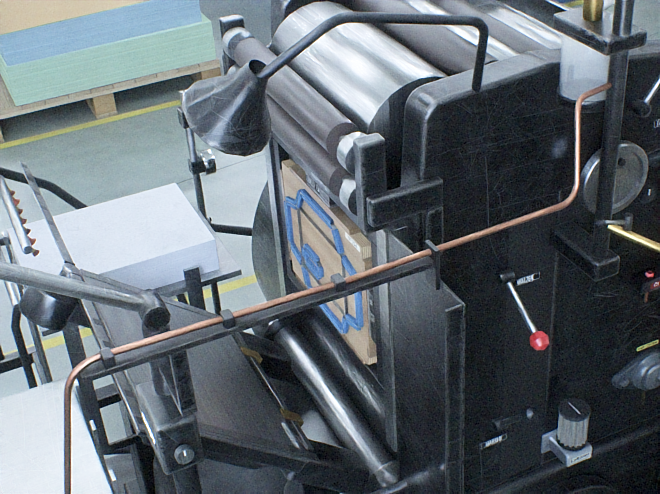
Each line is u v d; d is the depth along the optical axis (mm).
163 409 1162
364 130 1319
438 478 1344
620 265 1531
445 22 1108
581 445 1619
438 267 1144
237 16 1606
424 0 1584
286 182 1684
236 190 3664
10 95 4162
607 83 1215
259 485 1795
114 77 4189
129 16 4111
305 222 1652
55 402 1524
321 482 1574
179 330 1045
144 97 4392
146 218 1999
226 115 1027
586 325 1565
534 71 1277
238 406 1538
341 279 1099
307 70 1464
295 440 1546
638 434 1752
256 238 2110
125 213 2020
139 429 1303
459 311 1121
